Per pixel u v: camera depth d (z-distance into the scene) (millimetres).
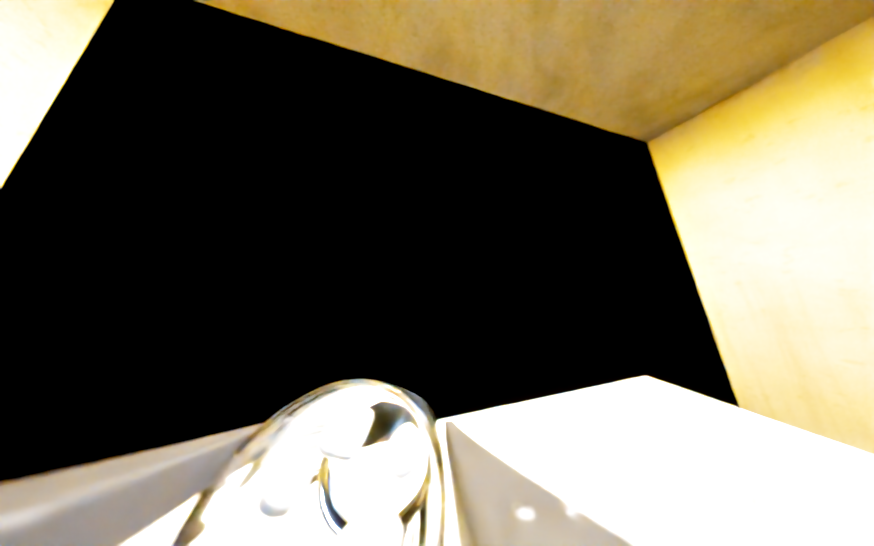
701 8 794
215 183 628
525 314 842
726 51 943
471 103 1067
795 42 910
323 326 618
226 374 528
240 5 771
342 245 694
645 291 1104
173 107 646
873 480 320
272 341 573
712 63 993
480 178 955
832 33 879
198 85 685
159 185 585
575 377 837
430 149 910
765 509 281
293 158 719
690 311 1178
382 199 781
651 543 246
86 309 484
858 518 269
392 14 802
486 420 473
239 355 544
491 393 719
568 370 836
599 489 311
